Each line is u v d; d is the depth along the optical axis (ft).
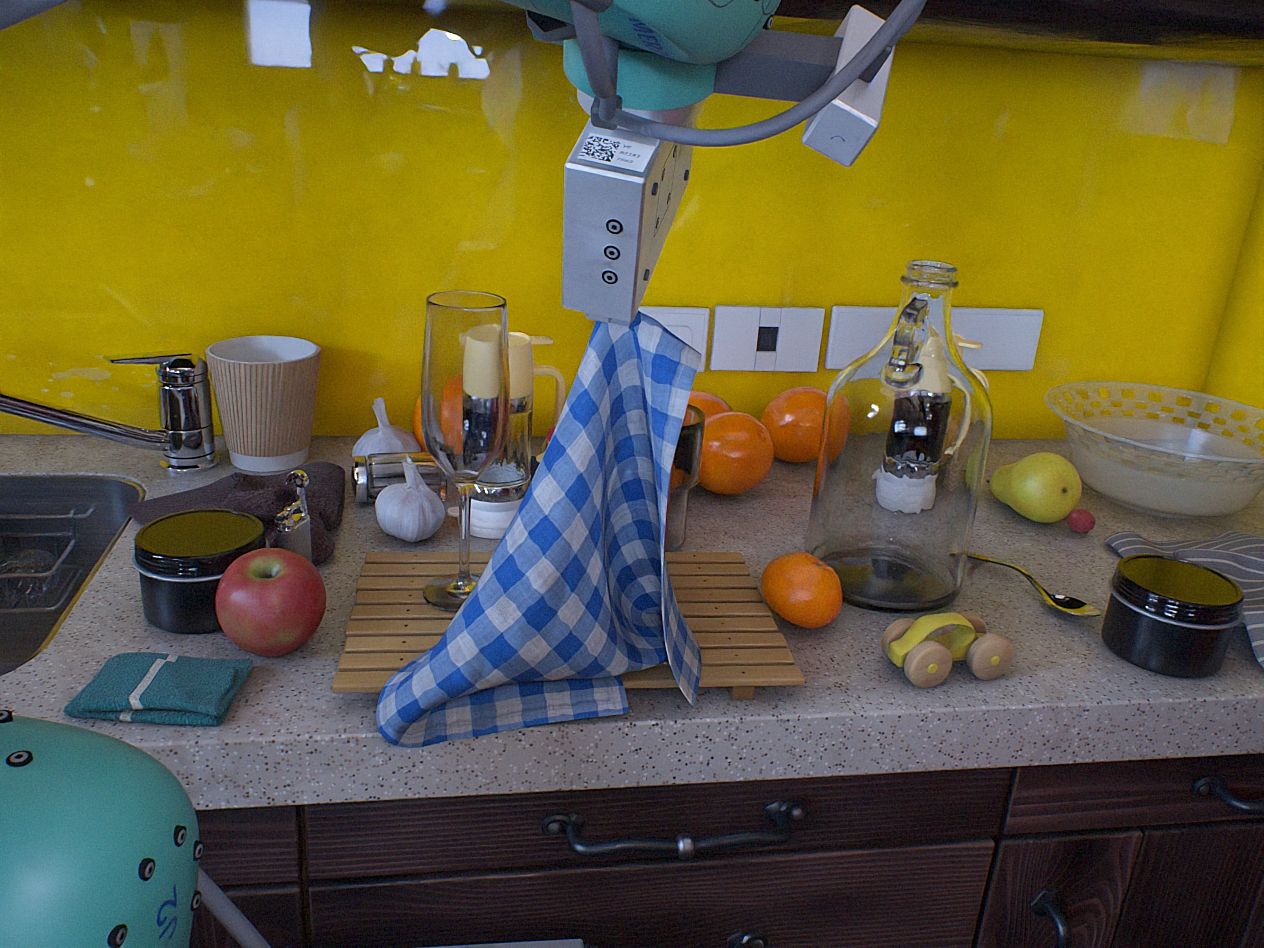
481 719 2.119
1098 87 3.617
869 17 1.621
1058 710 2.336
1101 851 2.607
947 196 3.671
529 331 3.606
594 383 2.011
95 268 3.309
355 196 3.356
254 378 3.131
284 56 3.179
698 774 2.240
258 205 3.320
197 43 3.129
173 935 0.988
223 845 2.190
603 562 2.117
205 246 3.338
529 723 2.113
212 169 3.260
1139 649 2.481
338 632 2.424
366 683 2.134
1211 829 2.645
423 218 3.415
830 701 2.285
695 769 2.234
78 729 1.008
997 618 2.689
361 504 3.105
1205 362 4.079
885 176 3.610
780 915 2.512
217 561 2.323
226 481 3.099
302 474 2.497
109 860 0.897
